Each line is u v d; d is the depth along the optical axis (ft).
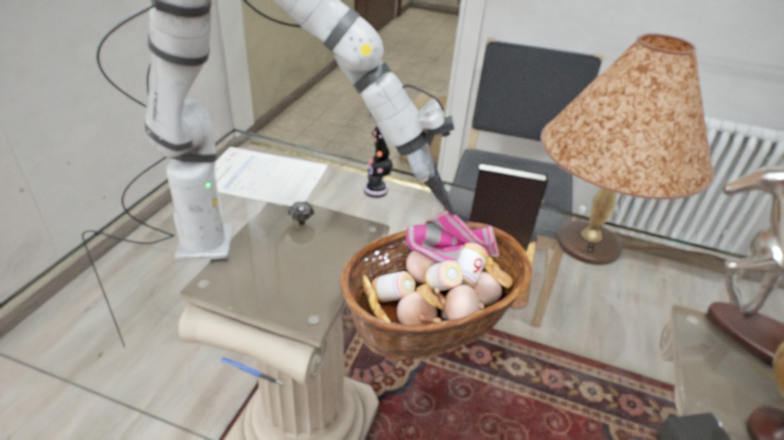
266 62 10.066
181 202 3.529
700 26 6.209
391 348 3.098
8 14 5.306
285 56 10.687
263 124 10.478
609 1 6.384
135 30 6.870
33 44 5.627
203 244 3.751
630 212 7.644
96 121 6.655
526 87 6.533
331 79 12.558
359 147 10.115
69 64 6.090
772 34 6.017
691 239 7.513
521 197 3.805
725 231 7.253
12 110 5.596
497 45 6.418
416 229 3.488
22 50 5.532
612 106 3.268
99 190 6.990
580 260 4.029
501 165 6.829
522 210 3.868
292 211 4.078
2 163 5.643
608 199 3.860
